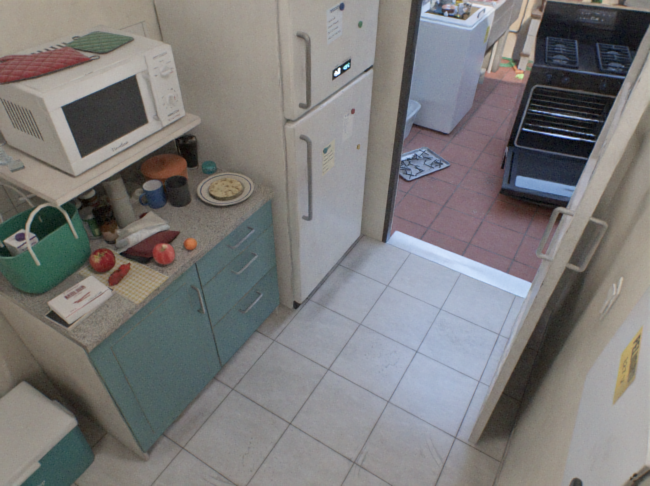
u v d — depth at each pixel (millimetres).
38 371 2118
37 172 1515
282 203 2216
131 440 2018
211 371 2278
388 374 2472
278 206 2245
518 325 2476
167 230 1865
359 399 2364
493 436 2242
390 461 2145
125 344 1672
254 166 2166
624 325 758
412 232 3305
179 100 1727
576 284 2196
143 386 1852
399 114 2579
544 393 1751
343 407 2331
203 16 1812
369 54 2239
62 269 1643
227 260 2041
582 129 3948
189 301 1907
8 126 1516
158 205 1987
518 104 3671
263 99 1899
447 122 4198
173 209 1999
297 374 2460
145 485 2047
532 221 3424
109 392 1709
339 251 2862
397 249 3174
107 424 2090
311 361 2519
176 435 2210
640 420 520
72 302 1553
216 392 2374
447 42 3795
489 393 1988
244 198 2034
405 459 2153
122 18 1842
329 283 2933
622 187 2043
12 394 1956
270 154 2065
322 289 2895
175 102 1681
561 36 3639
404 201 3563
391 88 2517
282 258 2478
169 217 1960
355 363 2516
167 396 2023
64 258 1632
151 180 1986
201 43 1897
